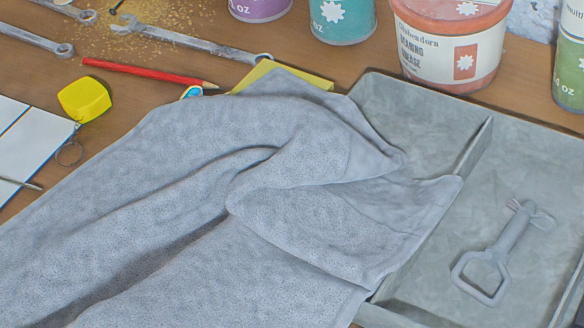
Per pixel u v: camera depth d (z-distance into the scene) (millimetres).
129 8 864
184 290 541
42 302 631
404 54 766
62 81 796
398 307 635
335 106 715
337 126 670
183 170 712
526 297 641
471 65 751
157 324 505
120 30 833
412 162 726
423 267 658
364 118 723
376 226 652
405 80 794
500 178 715
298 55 816
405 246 629
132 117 765
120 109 771
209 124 709
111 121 762
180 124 722
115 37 836
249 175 640
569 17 699
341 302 595
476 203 698
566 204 697
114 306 500
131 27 836
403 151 734
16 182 707
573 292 634
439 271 656
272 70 763
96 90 760
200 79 796
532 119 763
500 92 784
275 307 583
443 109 742
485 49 744
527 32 855
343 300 596
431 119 756
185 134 720
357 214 659
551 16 830
